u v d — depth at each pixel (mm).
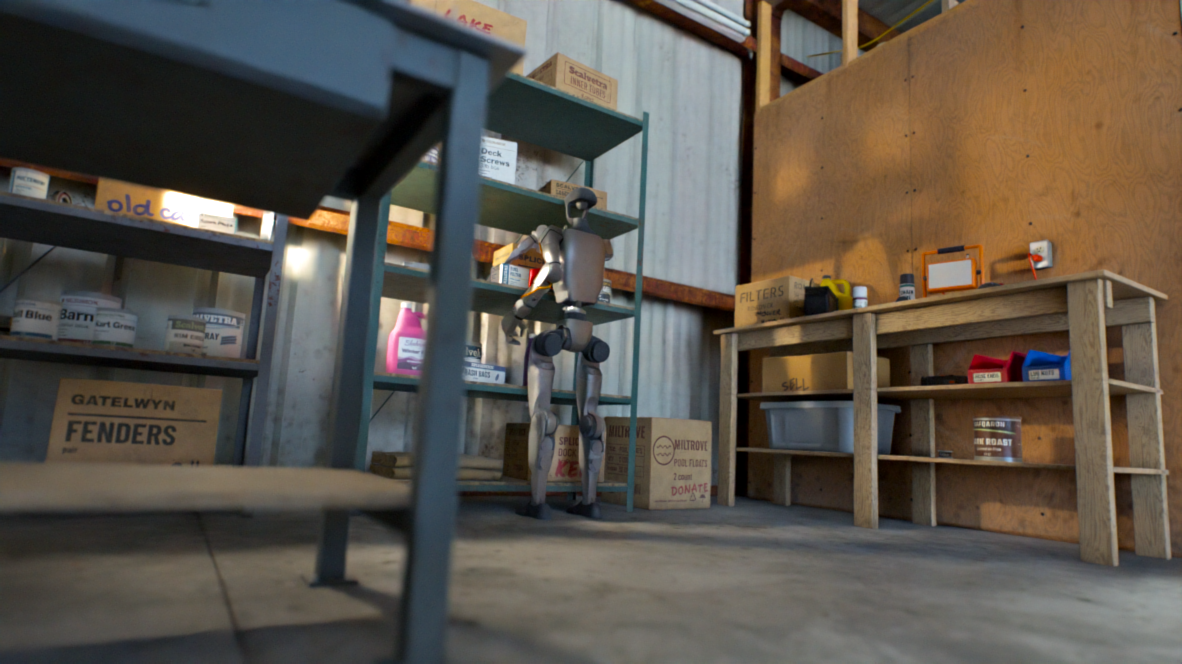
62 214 1934
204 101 848
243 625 995
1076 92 2741
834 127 3771
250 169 1068
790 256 3934
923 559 1985
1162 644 1162
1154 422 2334
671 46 4276
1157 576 1895
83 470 970
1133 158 2547
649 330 3975
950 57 3228
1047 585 1667
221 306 2772
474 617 1105
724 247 4369
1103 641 1162
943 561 1967
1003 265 2905
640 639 1031
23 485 737
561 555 1732
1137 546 2333
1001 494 2803
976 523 2874
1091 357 2151
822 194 3787
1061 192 2745
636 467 3107
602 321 3214
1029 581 1710
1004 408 2832
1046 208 2786
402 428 3130
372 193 1358
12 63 779
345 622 1038
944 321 2616
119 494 722
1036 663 1014
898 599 1415
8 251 2430
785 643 1050
